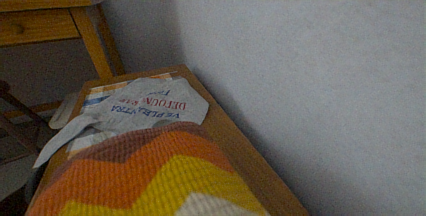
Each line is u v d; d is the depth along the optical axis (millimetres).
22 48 1096
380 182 206
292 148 337
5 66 1106
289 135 335
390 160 191
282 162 379
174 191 170
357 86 202
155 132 261
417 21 147
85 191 183
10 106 1218
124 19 1233
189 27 761
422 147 164
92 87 640
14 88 1178
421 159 167
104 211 165
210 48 596
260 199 279
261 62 357
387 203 205
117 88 623
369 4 173
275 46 308
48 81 1234
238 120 537
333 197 276
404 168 181
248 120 475
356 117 212
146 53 1402
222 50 513
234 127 426
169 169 195
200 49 699
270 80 345
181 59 1102
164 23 1347
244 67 423
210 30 556
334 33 211
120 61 1268
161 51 1441
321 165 282
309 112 276
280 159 383
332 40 215
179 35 979
